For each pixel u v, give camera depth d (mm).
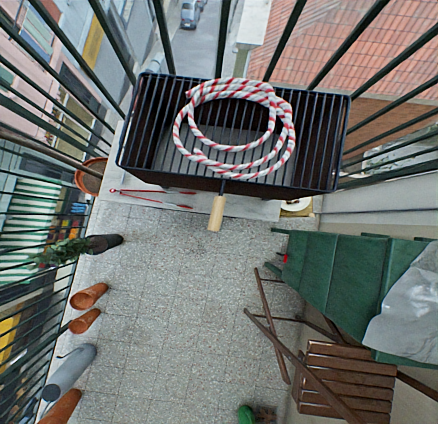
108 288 873
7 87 351
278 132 310
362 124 329
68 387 682
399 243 309
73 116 436
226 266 879
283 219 896
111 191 351
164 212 900
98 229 894
